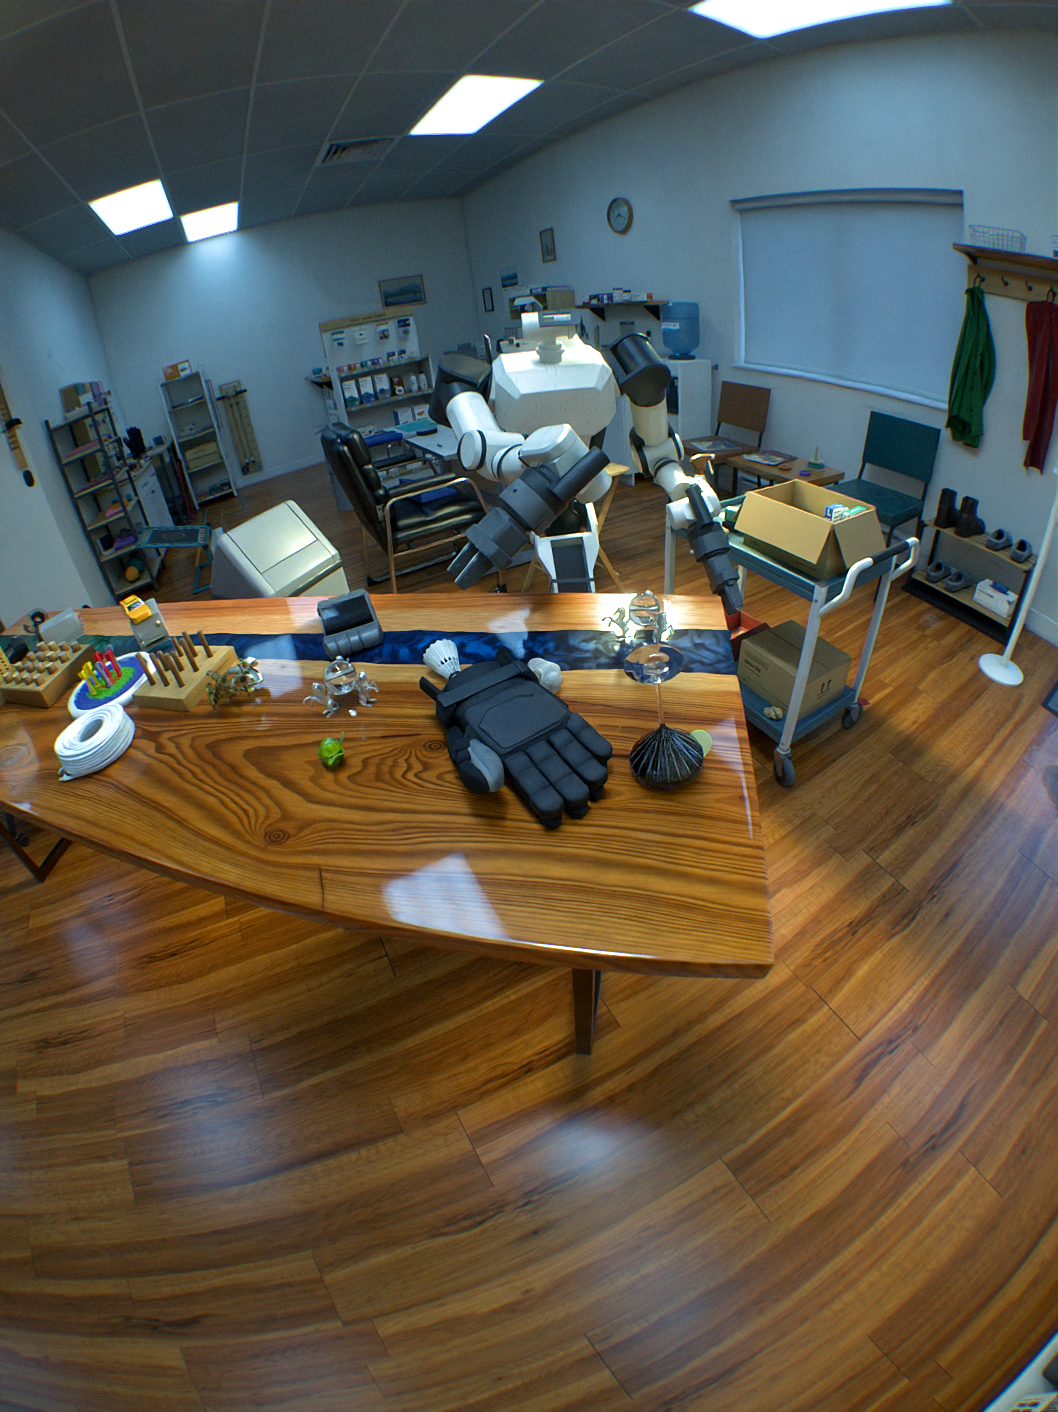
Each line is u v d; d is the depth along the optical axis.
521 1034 1.109
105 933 1.363
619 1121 0.914
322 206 4.446
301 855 0.682
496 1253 0.700
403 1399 0.410
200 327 4.793
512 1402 0.409
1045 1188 0.456
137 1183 0.756
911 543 1.214
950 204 1.481
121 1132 0.860
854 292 2.258
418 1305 0.603
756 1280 0.565
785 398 2.979
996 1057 0.774
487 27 1.500
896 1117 0.762
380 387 4.138
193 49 1.103
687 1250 0.655
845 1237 0.584
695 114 2.301
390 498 2.304
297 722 0.915
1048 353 1.387
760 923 0.530
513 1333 0.548
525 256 4.716
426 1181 0.837
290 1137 0.912
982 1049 0.805
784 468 2.698
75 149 1.480
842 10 0.945
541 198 4.049
